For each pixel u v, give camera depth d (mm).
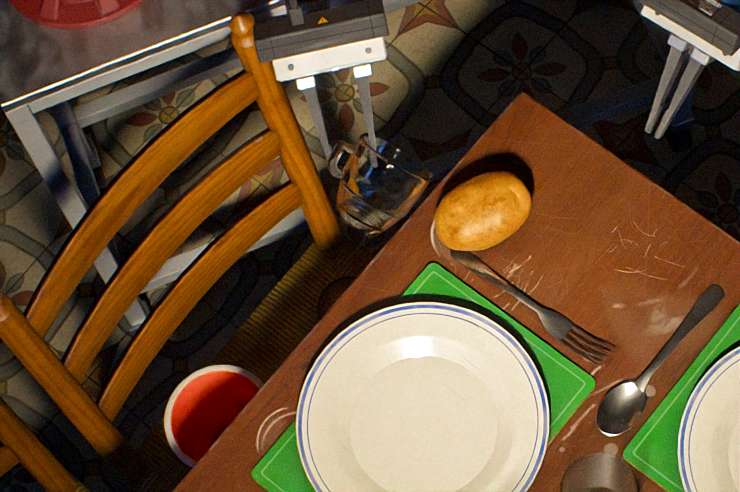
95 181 2455
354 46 1658
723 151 2679
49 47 1881
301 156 1943
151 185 1765
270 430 1732
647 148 2681
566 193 1817
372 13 1580
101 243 1744
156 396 2549
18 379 2558
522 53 2737
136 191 1745
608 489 1711
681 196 2654
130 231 2637
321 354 1728
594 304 1776
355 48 1659
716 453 1704
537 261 1792
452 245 1761
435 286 1776
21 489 2501
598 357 1745
